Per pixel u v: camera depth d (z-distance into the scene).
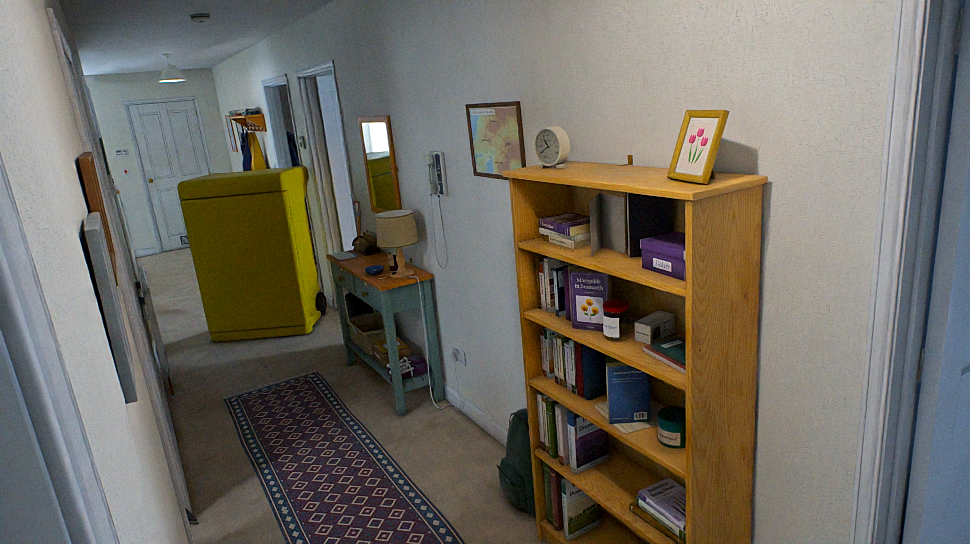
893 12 1.268
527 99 2.418
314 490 2.997
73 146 1.247
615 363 1.942
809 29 1.422
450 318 3.506
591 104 2.109
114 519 0.508
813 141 1.472
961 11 1.268
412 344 4.131
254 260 4.897
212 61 7.609
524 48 2.362
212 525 2.822
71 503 0.328
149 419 1.490
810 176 1.497
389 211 3.564
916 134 1.282
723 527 1.807
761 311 1.703
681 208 1.834
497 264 2.908
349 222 5.435
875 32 1.305
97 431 0.541
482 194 2.884
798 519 1.750
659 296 1.994
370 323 4.387
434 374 3.706
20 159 0.498
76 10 3.498
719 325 1.615
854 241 1.441
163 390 4.045
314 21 4.399
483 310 3.134
